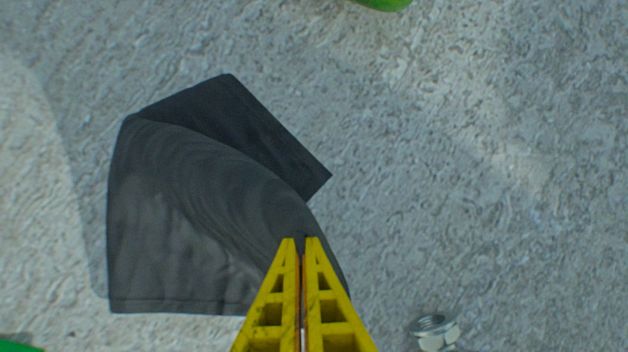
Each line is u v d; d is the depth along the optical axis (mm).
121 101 261
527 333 272
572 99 294
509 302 273
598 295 280
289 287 105
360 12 284
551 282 277
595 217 286
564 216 283
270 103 270
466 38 290
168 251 244
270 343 90
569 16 301
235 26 274
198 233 231
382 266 267
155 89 264
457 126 282
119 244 239
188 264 247
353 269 264
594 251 283
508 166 283
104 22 265
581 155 290
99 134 257
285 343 87
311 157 268
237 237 191
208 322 252
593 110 295
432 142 279
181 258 246
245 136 265
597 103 296
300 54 276
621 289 282
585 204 286
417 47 285
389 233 269
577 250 282
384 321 263
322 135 272
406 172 275
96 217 251
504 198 280
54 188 251
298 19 279
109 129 258
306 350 86
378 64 281
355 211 269
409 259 269
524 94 290
